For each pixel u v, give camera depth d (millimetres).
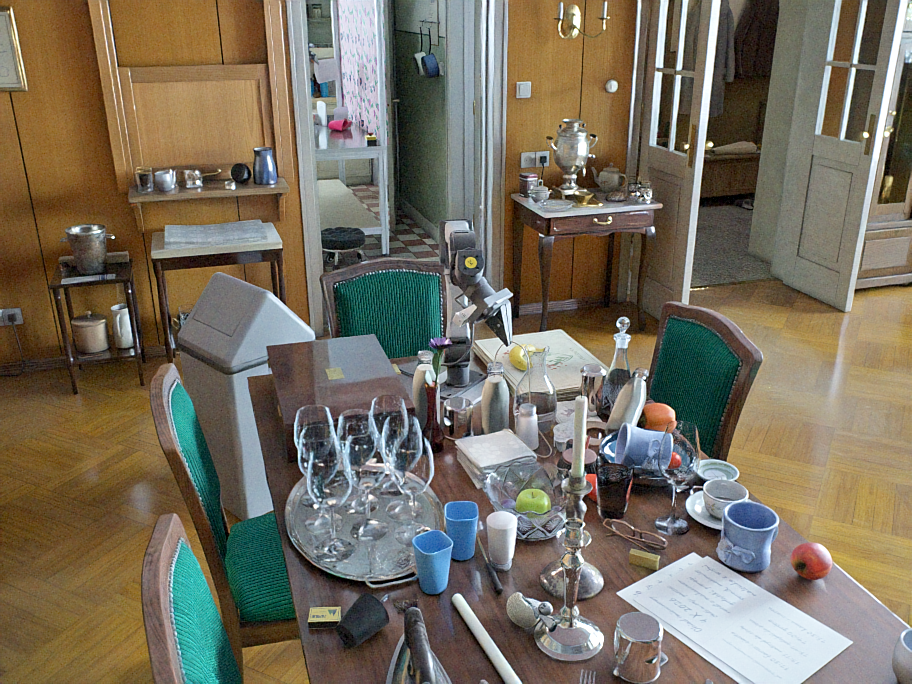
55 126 4046
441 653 1421
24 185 4097
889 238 5410
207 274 4509
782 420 3856
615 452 1893
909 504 3222
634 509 1815
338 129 6620
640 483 1847
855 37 4820
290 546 1699
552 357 2485
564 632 1422
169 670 1156
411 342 2898
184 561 1441
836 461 3518
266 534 2191
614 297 5308
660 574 1611
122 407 4010
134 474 3449
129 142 4134
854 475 3416
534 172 4857
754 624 1481
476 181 6172
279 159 4358
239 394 2932
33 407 4016
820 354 4557
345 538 1716
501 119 4689
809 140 5254
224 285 3045
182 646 1244
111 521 3142
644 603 1532
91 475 3444
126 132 4100
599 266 5206
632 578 1601
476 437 2003
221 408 2983
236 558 2108
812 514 3162
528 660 1406
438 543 1579
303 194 4503
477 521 1776
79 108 4049
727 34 7341
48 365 4415
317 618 1480
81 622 2638
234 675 1518
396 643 1444
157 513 3188
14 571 2874
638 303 4841
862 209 4906
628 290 5555
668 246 4831
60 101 4015
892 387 4173
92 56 3988
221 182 4269
